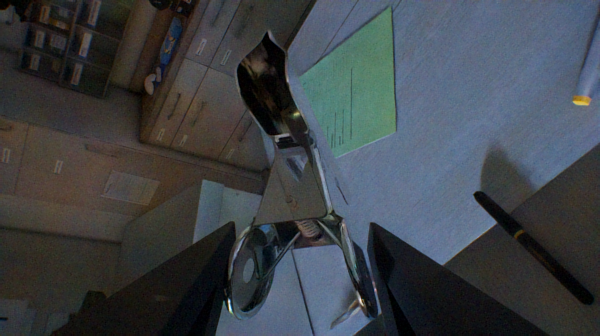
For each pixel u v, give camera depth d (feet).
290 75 0.299
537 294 1.120
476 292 0.266
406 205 1.600
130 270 4.067
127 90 8.338
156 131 7.375
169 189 8.068
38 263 10.138
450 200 1.432
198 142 7.782
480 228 1.309
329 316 1.828
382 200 1.721
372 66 1.997
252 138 8.023
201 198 2.787
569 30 1.217
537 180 1.191
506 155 1.293
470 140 1.421
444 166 1.489
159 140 7.533
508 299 1.184
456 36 1.591
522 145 1.256
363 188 1.843
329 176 0.368
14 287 9.453
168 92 6.880
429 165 1.550
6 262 9.747
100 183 7.545
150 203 8.226
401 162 1.680
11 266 9.744
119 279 4.424
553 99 1.209
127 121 7.655
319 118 2.301
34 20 6.240
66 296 9.940
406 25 1.863
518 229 1.171
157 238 3.473
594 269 1.021
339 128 2.109
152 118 7.100
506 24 1.410
